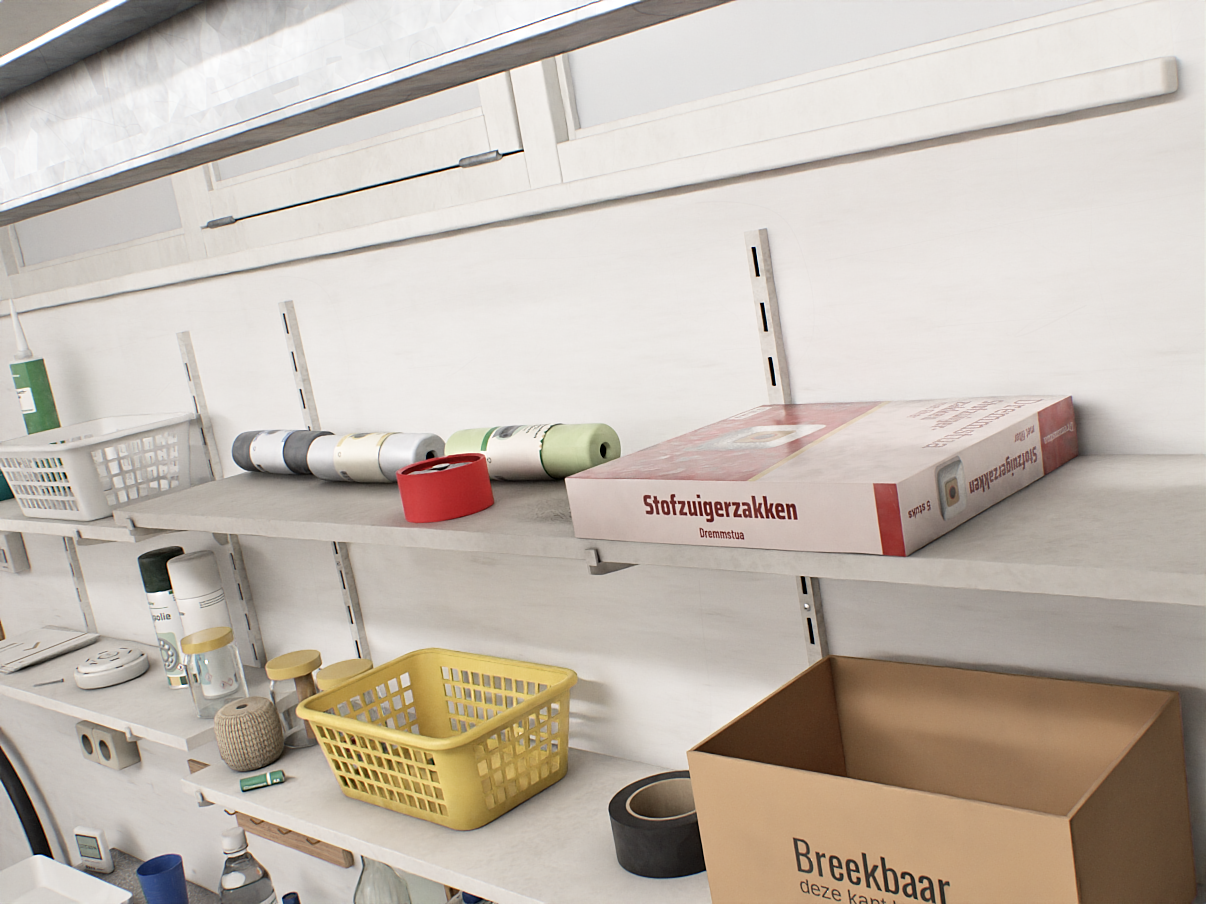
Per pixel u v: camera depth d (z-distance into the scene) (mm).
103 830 2368
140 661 1957
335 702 1456
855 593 1154
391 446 1319
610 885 1138
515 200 1283
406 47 385
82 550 2241
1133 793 873
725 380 1190
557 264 1295
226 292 1719
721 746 1015
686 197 1165
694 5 342
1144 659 987
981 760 1062
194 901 2210
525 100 1514
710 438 1024
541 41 358
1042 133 935
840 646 1181
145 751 2283
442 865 1230
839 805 904
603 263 1254
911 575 784
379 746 1330
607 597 1373
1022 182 954
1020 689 1022
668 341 1224
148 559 1825
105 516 1712
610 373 1285
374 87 399
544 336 1335
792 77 1294
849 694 1132
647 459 981
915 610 1115
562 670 1386
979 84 1144
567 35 356
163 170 532
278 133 471
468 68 387
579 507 962
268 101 438
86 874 2249
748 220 1127
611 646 1389
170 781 2245
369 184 1740
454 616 1565
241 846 1858
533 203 1268
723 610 1266
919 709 1089
